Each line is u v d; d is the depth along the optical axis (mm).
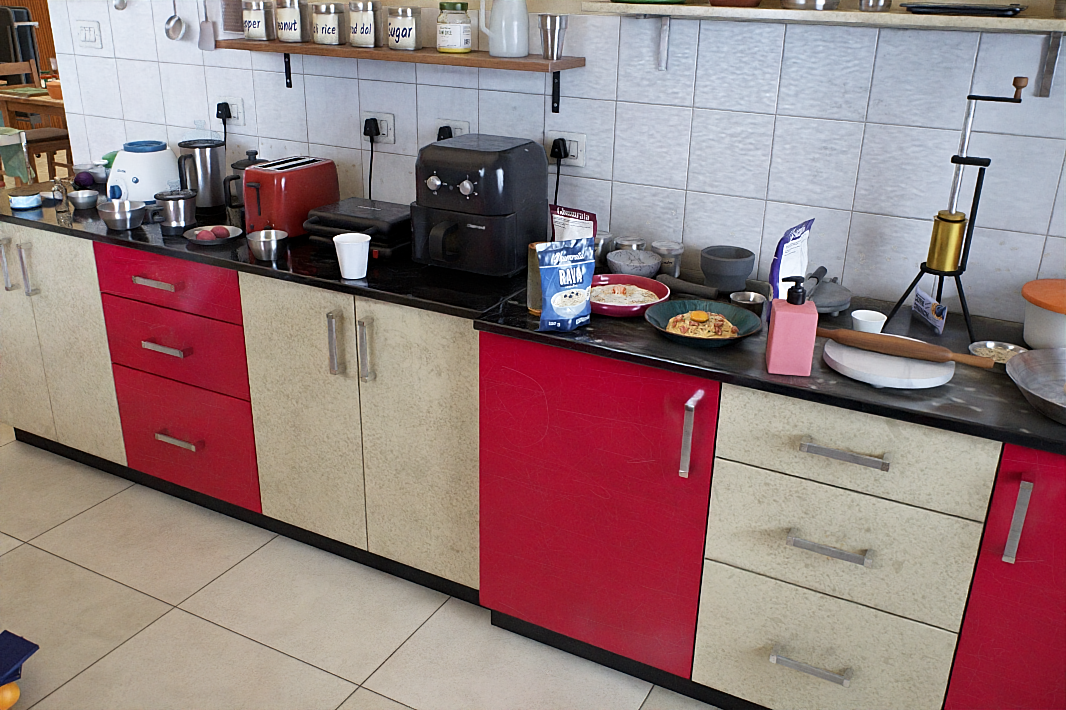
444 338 2199
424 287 2248
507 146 2258
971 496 1687
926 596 1789
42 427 3117
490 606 2341
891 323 2076
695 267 2414
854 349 1842
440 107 2618
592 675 2277
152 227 2706
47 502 2954
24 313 2958
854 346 1835
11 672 2120
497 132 2558
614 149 2414
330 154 2853
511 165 2198
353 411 2416
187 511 2920
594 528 2109
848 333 1834
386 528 2498
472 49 2513
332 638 2384
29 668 2263
